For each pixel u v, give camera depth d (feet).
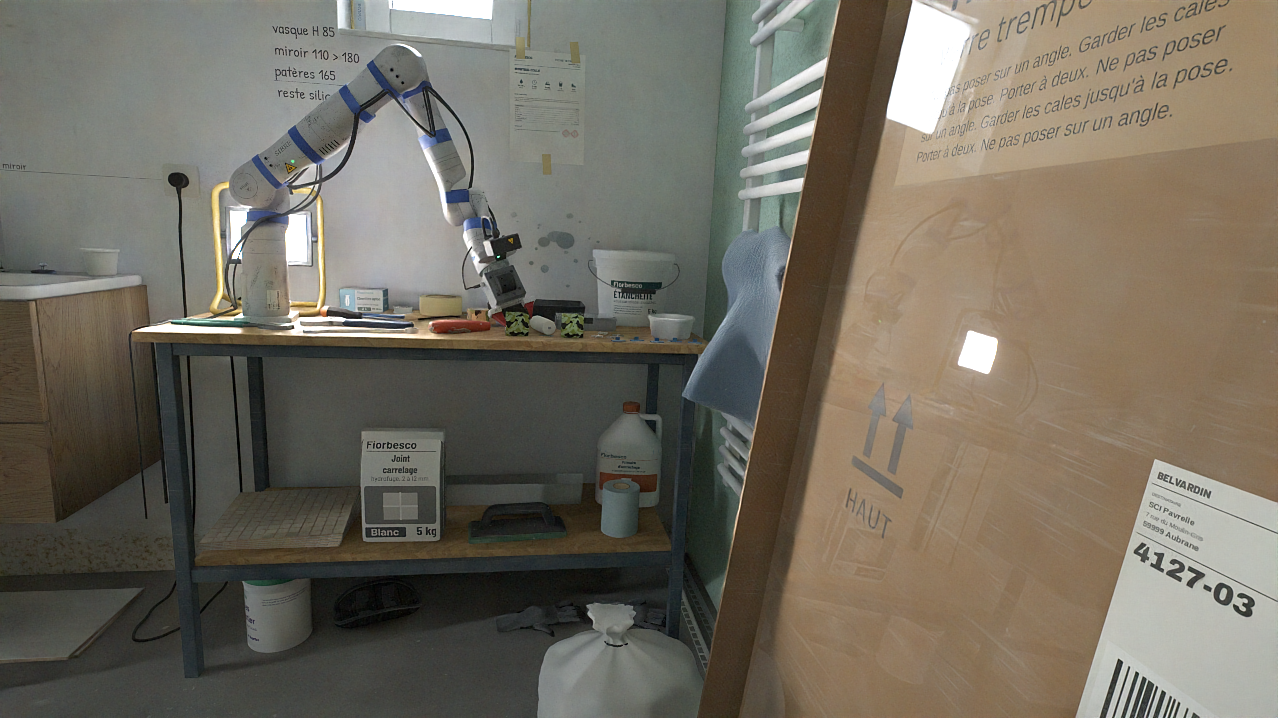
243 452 6.169
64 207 5.540
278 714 4.506
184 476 4.557
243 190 4.605
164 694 4.637
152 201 5.641
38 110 5.376
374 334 4.605
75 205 5.550
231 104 5.601
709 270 6.513
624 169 6.260
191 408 5.903
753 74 5.342
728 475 4.724
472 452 6.540
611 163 6.228
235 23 5.492
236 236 5.239
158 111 5.521
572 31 5.946
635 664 4.095
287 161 4.585
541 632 5.589
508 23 6.160
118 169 5.553
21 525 5.964
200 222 5.735
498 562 5.050
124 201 5.606
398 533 5.074
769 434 3.179
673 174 6.347
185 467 4.568
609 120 6.150
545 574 6.544
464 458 6.538
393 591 5.872
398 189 5.955
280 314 4.898
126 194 5.598
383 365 6.232
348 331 4.621
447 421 6.438
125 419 5.484
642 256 5.520
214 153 5.651
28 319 4.418
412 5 6.101
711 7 6.109
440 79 5.839
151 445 5.875
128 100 5.469
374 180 5.907
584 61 6.008
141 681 4.753
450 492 5.827
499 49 5.877
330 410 6.229
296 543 4.957
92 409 5.061
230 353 4.435
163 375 4.382
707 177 6.408
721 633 3.348
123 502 6.074
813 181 2.973
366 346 4.505
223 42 5.504
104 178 5.548
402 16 6.001
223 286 5.309
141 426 5.716
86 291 4.942
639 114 6.185
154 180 5.614
